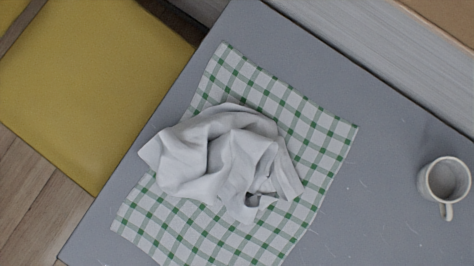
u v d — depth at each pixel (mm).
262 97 1544
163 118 1543
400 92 1574
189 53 1829
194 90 1548
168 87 1814
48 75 1814
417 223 1519
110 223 1524
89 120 1806
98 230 1523
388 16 1212
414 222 1519
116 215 1524
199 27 2265
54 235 2249
